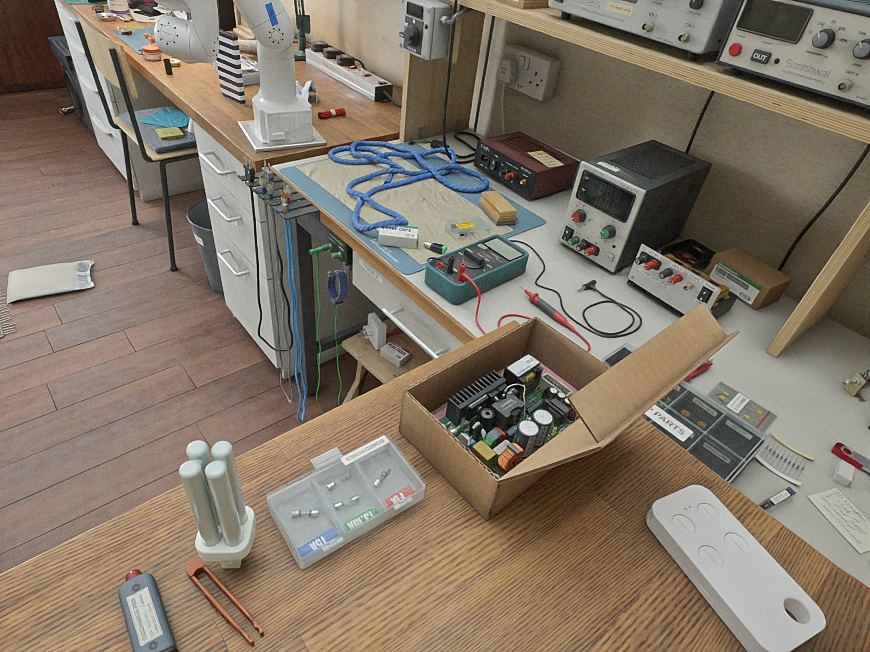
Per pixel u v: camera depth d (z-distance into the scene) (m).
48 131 2.906
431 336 0.956
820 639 0.382
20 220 2.251
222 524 0.333
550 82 1.262
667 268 0.903
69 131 2.930
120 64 1.647
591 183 0.964
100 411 1.565
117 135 2.292
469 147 1.399
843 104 0.707
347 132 1.400
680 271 0.890
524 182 1.184
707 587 0.391
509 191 1.233
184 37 1.124
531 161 1.196
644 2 0.819
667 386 0.345
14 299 1.859
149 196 2.463
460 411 0.462
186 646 0.340
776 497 0.653
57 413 1.545
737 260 0.996
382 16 1.671
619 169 0.957
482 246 0.963
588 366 0.511
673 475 0.477
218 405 1.624
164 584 0.367
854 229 0.730
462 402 0.470
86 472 1.415
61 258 2.086
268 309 1.542
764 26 0.709
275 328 1.582
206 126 1.387
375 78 1.626
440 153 1.357
